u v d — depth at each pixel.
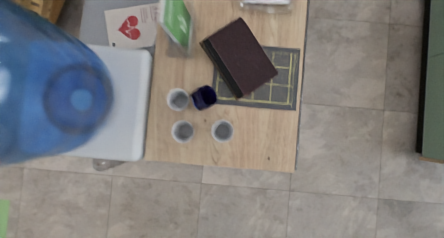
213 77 0.662
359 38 1.637
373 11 1.645
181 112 0.662
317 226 1.592
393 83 1.628
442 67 1.403
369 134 1.615
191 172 1.598
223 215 1.590
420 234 1.595
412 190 1.604
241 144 0.660
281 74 0.664
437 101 1.416
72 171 1.593
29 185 1.588
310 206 1.596
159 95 0.663
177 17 0.531
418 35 1.641
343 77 1.627
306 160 1.606
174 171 1.598
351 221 1.594
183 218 1.587
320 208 1.596
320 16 1.641
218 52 0.636
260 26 0.671
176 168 1.598
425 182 1.607
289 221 1.592
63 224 1.580
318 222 1.593
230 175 1.599
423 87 1.595
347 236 1.591
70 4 1.632
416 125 1.620
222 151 0.659
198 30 0.670
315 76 1.626
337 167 1.606
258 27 0.671
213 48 0.637
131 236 1.581
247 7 0.673
